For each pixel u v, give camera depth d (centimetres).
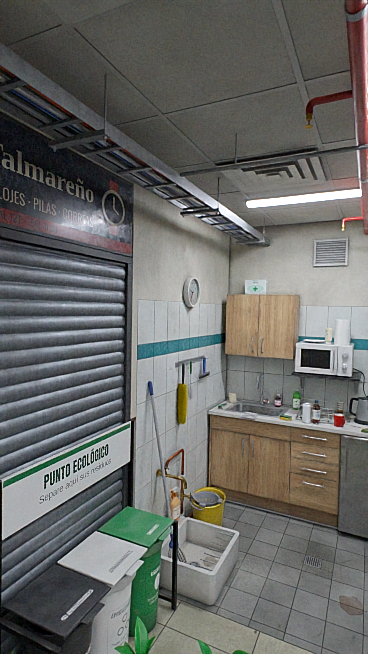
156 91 155.4
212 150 211.0
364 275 357.1
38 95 126.3
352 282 361.7
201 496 331.0
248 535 320.0
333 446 325.8
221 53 131.9
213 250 370.9
